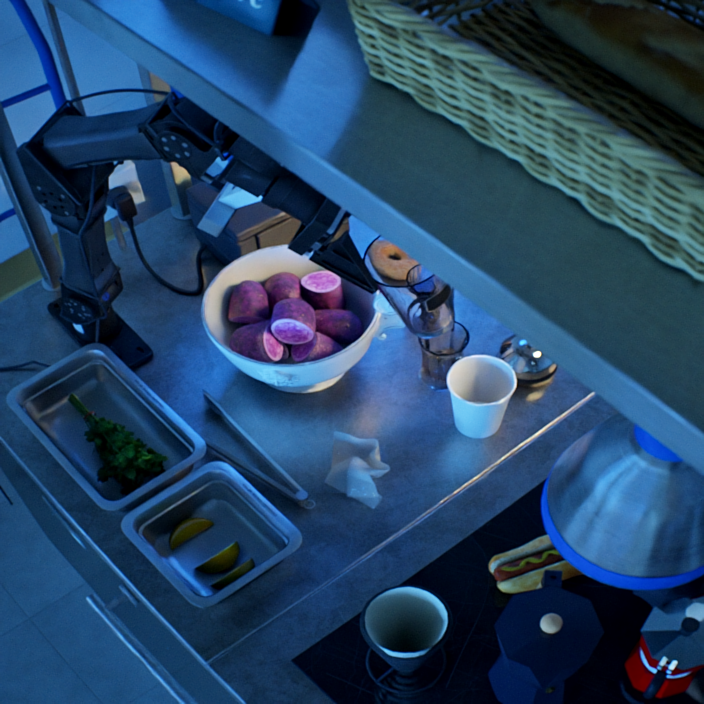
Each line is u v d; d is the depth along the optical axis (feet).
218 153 3.738
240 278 5.235
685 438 1.841
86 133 4.069
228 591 4.406
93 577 6.320
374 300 4.906
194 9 2.595
